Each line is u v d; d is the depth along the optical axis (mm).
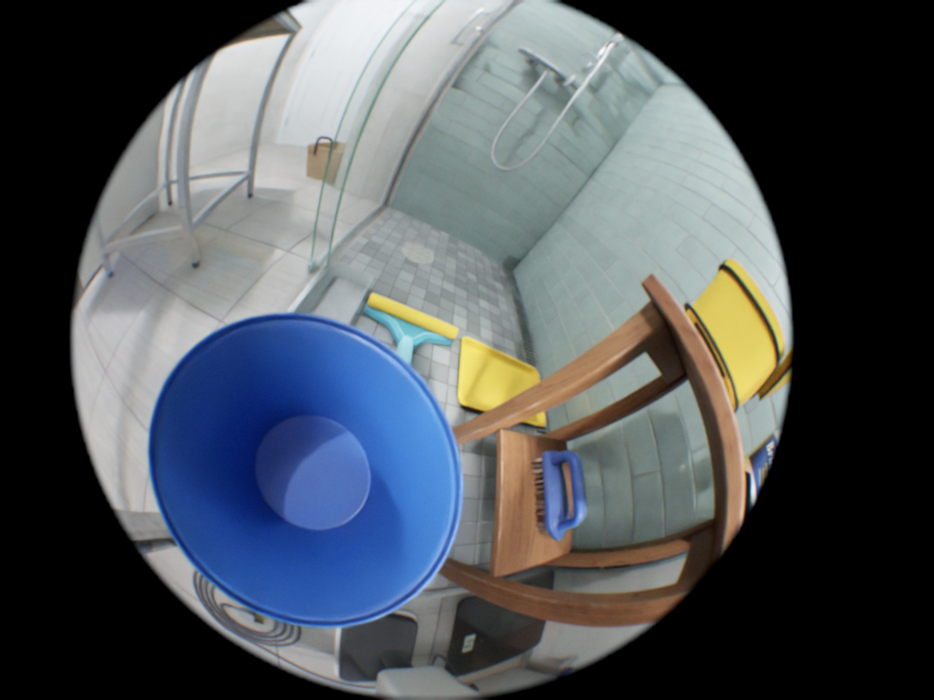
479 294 833
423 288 695
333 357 231
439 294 714
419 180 867
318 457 303
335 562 140
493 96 500
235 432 194
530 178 776
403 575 109
